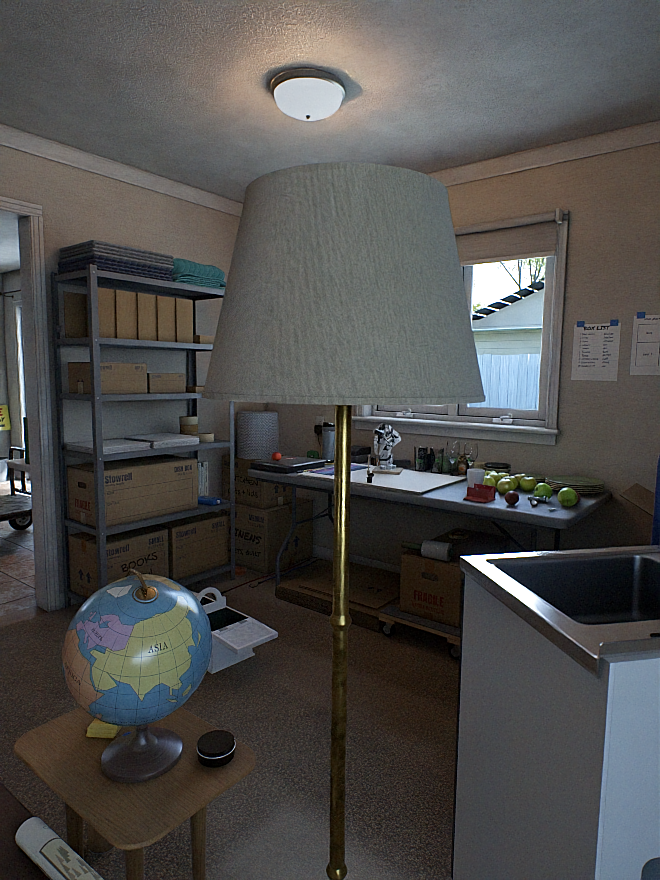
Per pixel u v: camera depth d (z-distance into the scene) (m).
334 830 0.902
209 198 3.681
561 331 2.926
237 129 2.710
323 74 2.182
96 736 1.312
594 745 0.848
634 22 1.858
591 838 0.857
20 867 1.013
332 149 2.936
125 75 2.230
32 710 2.197
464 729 1.295
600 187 2.774
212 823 1.656
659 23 1.862
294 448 4.144
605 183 2.759
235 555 3.883
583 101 2.393
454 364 0.694
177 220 3.548
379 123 2.626
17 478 6.943
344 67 2.152
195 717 1.394
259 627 2.562
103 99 2.429
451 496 2.655
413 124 2.632
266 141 2.846
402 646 2.755
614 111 2.479
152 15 1.854
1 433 6.931
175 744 1.265
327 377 0.641
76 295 3.014
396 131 2.710
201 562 3.451
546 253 2.912
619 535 2.851
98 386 2.800
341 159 3.070
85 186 3.076
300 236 0.667
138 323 3.004
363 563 3.831
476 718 1.234
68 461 3.124
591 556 1.313
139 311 3.003
